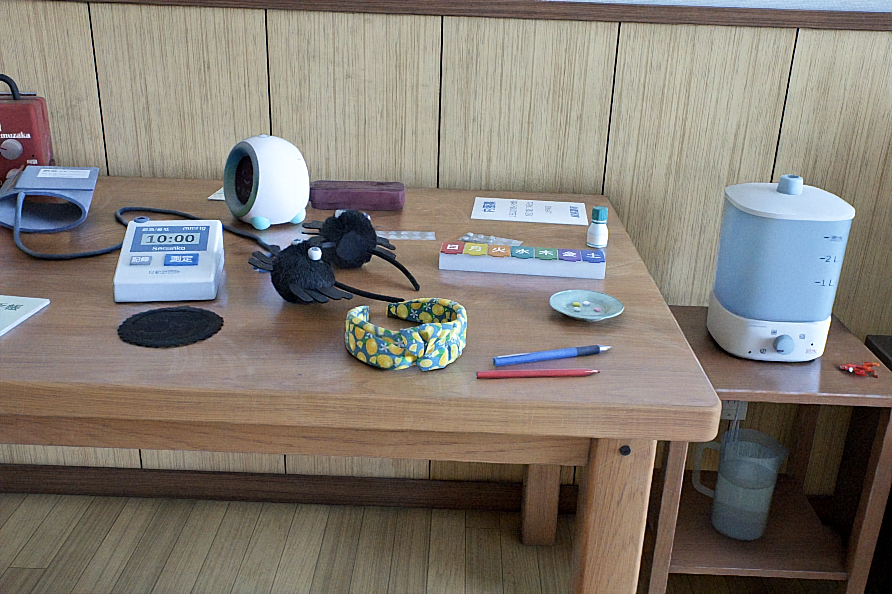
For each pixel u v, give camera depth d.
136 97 1.638
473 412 0.904
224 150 1.672
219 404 0.906
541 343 1.032
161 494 1.949
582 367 0.976
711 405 0.904
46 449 1.926
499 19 1.575
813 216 1.384
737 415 1.798
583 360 0.993
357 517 1.915
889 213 1.694
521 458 0.996
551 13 1.559
